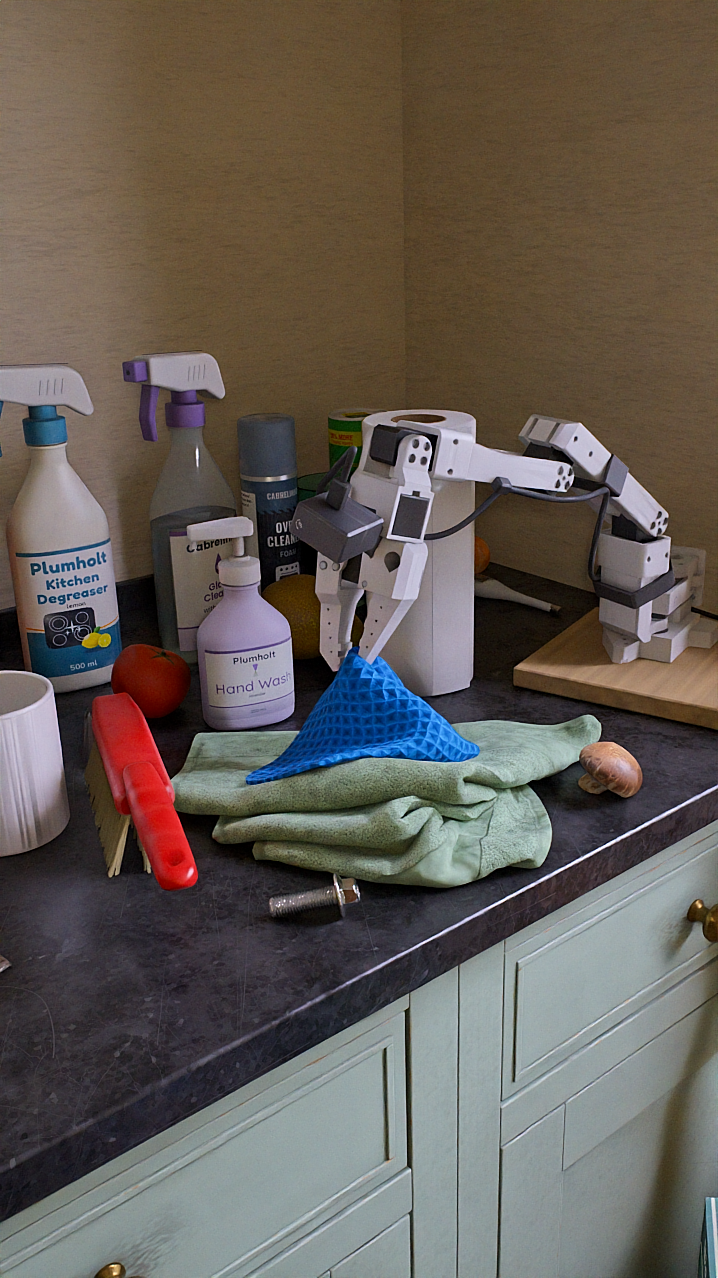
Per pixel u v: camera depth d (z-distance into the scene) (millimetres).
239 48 1111
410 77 1229
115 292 1097
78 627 968
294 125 1171
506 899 679
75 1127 518
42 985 613
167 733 904
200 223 1134
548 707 932
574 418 1169
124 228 1085
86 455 1122
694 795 790
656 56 996
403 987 638
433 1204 750
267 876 707
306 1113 648
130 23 1038
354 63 1197
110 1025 581
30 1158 504
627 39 1014
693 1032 922
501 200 1173
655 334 1068
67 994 605
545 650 1001
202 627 887
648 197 1037
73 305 1074
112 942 647
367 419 922
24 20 980
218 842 739
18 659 1062
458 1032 718
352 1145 682
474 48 1151
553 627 1106
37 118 1008
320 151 1199
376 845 692
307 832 709
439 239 1255
